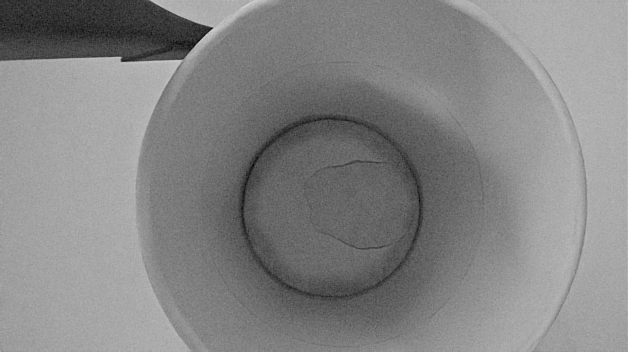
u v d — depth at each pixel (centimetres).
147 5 13.3
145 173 13.9
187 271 15.7
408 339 18.2
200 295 15.7
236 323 16.7
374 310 21.7
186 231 16.6
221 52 14.8
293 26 15.9
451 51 16.5
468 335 16.4
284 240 24.1
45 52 12.2
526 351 14.2
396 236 24.3
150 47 13.9
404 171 24.5
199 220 18.0
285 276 24.0
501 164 17.9
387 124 23.5
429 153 22.4
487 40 15.1
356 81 20.6
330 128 24.4
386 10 15.6
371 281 24.2
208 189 19.1
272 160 24.2
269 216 24.1
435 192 23.0
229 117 18.5
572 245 14.4
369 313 21.6
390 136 24.3
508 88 15.9
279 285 23.5
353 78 20.3
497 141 17.7
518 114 16.1
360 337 19.4
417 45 17.0
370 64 19.1
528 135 16.1
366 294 23.8
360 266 24.2
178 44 14.3
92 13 12.0
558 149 15.0
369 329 20.0
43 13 11.1
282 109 21.8
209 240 18.7
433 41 16.5
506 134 17.1
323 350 18.1
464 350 15.8
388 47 17.7
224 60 15.2
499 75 15.8
